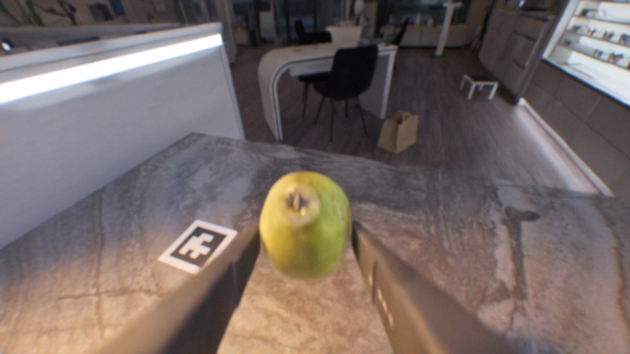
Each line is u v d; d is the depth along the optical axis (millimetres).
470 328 61
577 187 1722
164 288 353
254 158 631
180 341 62
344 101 3317
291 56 2178
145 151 713
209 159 637
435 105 3059
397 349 78
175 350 60
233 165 609
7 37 1307
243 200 500
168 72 738
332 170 572
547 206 449
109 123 610
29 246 427
